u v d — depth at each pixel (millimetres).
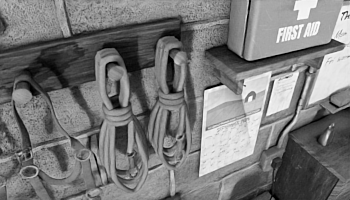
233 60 548
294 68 781
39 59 423
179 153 645
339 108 912
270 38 517
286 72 772
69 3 420
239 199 1130
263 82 736
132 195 771
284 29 519
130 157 534
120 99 492
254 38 501
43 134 527
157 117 550
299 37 552
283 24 511
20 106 474
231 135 803
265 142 956
